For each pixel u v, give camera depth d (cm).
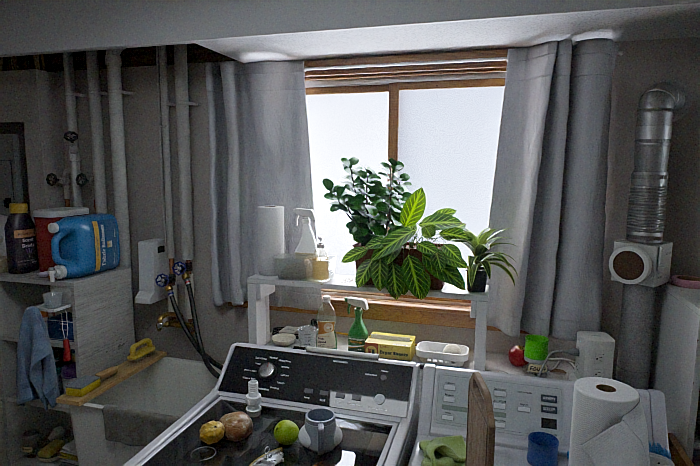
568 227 180.5
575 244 179.2
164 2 182.4
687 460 145.0
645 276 165.6
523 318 196.1
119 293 225.9
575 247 179.4
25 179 264.2
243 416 147.2
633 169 174.8
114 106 231.0
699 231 179.9
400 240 179.2
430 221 185.2
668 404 166.2
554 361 196.0
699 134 176.1
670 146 179.1
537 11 148.4
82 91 247.0
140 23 186.3
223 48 193.5
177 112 222.8
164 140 227.6
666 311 172.2
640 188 170.1
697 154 177.1
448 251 175.9
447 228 180.0
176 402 232.6
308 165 212.7
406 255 184.1
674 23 156.7
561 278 184.5
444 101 203.7
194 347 223.7
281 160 215.7
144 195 244.5
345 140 221.4
